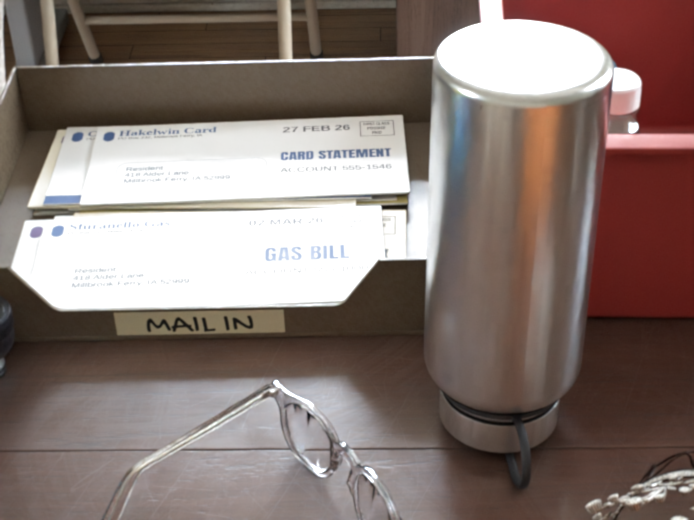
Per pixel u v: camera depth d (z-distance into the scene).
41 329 0.885
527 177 0.670
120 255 0.935
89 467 0.800
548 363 0.740
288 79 1.062
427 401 0.836
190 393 0.848
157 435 0.820
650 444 0.801
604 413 0.823
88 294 0.902
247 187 0.996
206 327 0.883
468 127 0.667
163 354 0.878
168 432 0.821
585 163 0.678
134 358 0.876
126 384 0.857
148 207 0.987
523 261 0.698
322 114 1.081
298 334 0.886
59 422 0.831
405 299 0.868
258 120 1.085
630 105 0.874
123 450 0.811
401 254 0.933
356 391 0.845
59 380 0.861
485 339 0.729
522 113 0.650
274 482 0.786
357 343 0.881
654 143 0.785
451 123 0.675
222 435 0.818
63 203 0.990
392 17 2.852
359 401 0.838
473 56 0.683
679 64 1.032
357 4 2.878
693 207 0.824
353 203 0.983
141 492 0.783
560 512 0.762
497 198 0.679
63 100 1.075
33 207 0.992
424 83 1.063
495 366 0.737
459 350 0.742
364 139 1.043
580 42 0.695
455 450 0.802
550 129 0.656
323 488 0.781
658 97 1.047
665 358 0.861
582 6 1.011
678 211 0.827
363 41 2.773
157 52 2.763
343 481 0.785
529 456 0.751
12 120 1.046
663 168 0.806
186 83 1.065
